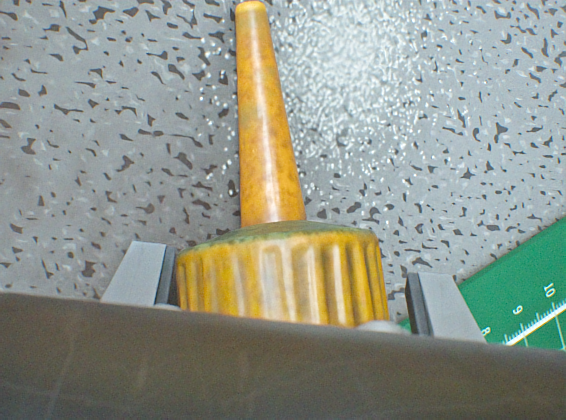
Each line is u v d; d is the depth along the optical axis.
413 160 0.278
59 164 0.236
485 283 0.293
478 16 0.278
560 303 0.306
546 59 0.290
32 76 0.230
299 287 0.220
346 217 0.272
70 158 0.237
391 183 0.276
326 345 0.107
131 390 0.098
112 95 0.239
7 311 0.106
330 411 0.098
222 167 0.254
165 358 0.101
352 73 0.264
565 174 0.301
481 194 0.290
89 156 0.239
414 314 0.223
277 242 0.221
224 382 0.100
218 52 0.248
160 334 0.105
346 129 0.267
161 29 0.241
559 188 0.302
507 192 0.294
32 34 0.228
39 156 0.234
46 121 0.233
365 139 0.270
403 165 0.277
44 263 0.239
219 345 0.104
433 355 0.107
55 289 0.242
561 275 0.304
